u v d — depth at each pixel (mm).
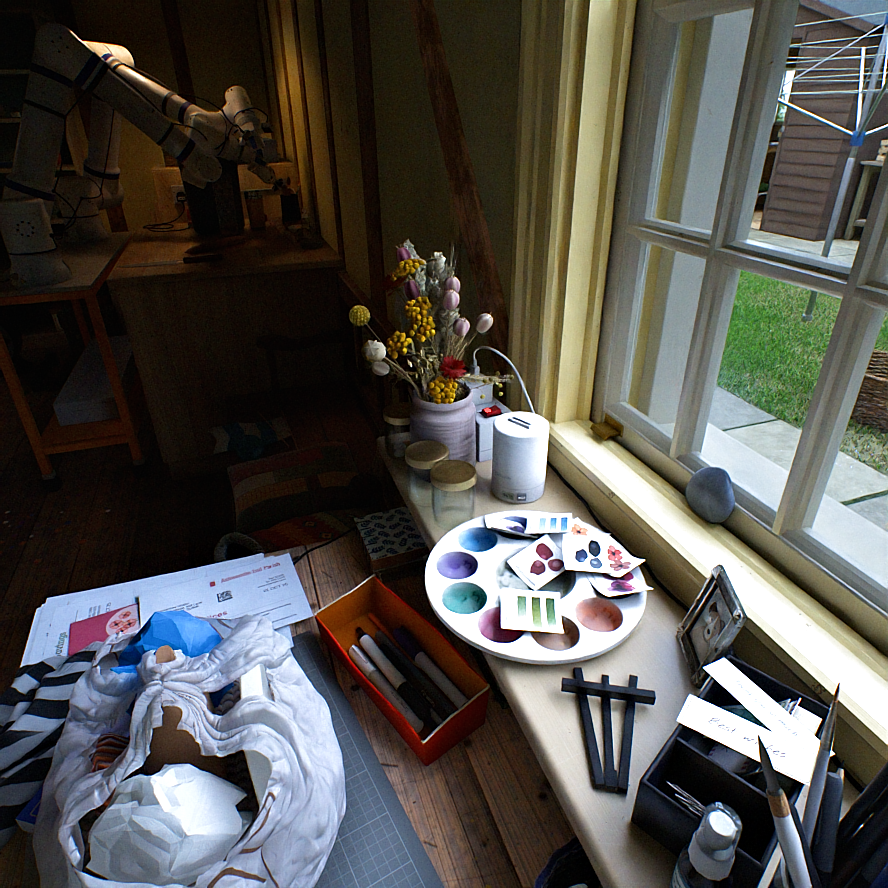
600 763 481
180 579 883
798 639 528
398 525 928
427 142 1219
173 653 467
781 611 558
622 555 679
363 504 1502
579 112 705
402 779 619
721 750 480
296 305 2389
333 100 2025
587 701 531
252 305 2335
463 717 638
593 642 574
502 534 746
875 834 332
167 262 2304
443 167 1157
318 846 450
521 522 755
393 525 928
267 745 419
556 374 867
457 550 698
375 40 1443
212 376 2408
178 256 2438
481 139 974
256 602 830
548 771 490
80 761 435
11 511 2385
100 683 479
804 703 483
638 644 594
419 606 834
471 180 1019
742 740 446
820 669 499
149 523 2298
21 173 2206
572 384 875
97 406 2550
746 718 491
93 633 790
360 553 936
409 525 927
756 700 477
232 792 438
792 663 513
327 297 2414
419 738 609
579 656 561
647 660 577
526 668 571
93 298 2217
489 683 714
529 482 792
